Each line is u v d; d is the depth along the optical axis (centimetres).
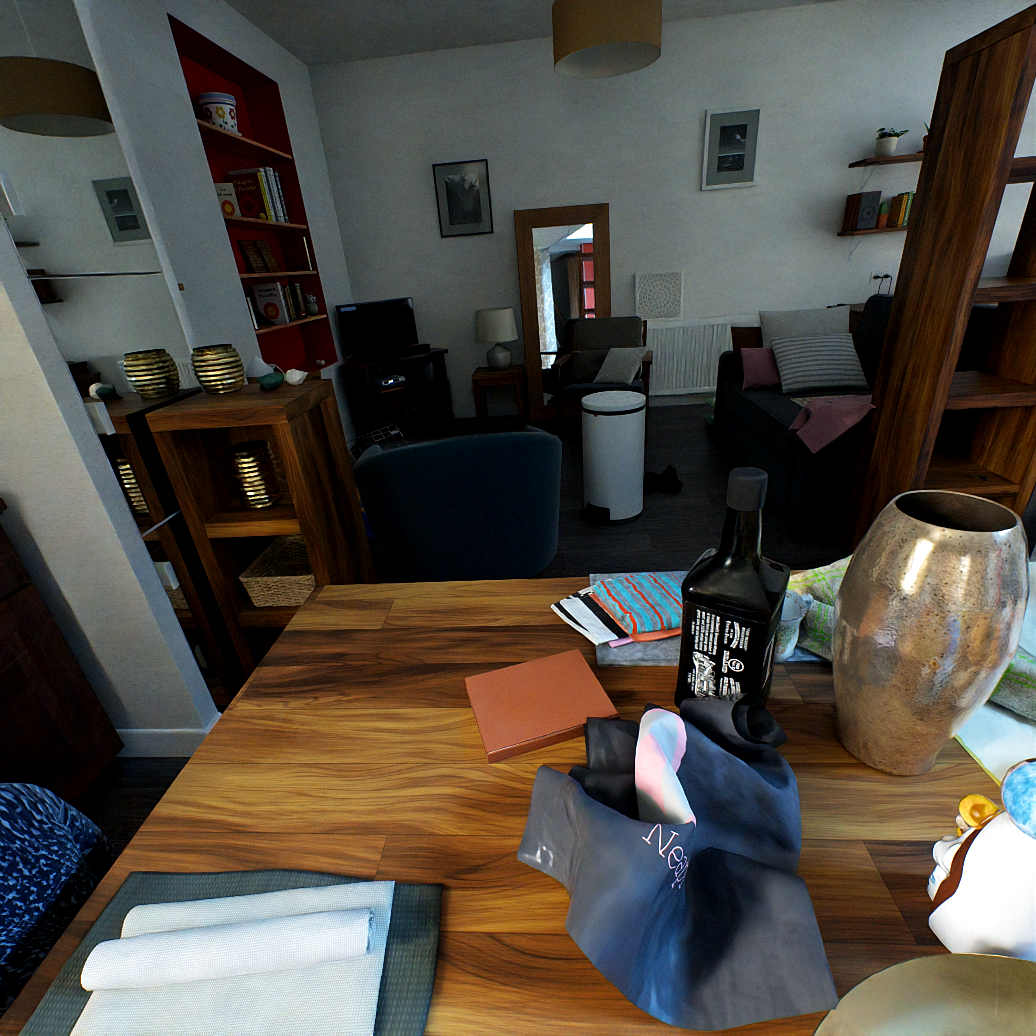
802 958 33.2
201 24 258.9
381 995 36.9
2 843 45.6
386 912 41.1
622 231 404.3
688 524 259.0
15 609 118.9
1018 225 386.9
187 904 42.3
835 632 48.4
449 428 447.2
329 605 81.8
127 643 137.3
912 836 44.0
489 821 48.0
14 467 116.7
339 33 326.0
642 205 396.0
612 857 34.9
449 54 364.2
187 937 38.5
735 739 46.1
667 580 76.3
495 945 39.2
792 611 63.9
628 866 34.4
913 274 176.0
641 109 370.9
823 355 288.1
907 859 42.4
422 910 41.5
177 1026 35.9
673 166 384.2
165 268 141.8
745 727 46.3
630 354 368.4
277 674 68.3
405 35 336.6
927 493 45.0
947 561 38.9
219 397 141.6
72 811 54.3
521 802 49.5
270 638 172.3
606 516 270.8
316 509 141.3
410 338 434.2
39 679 124.2
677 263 411.4
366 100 378.4
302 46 339.7
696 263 410.6
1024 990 31.5
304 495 136.8
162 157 229.1
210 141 288.7
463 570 176.2
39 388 108.3
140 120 217.6
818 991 31.4
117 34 207.7
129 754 154.7
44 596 132.2
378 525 179.5
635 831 35.8
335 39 333.8
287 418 128.2
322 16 303.1
